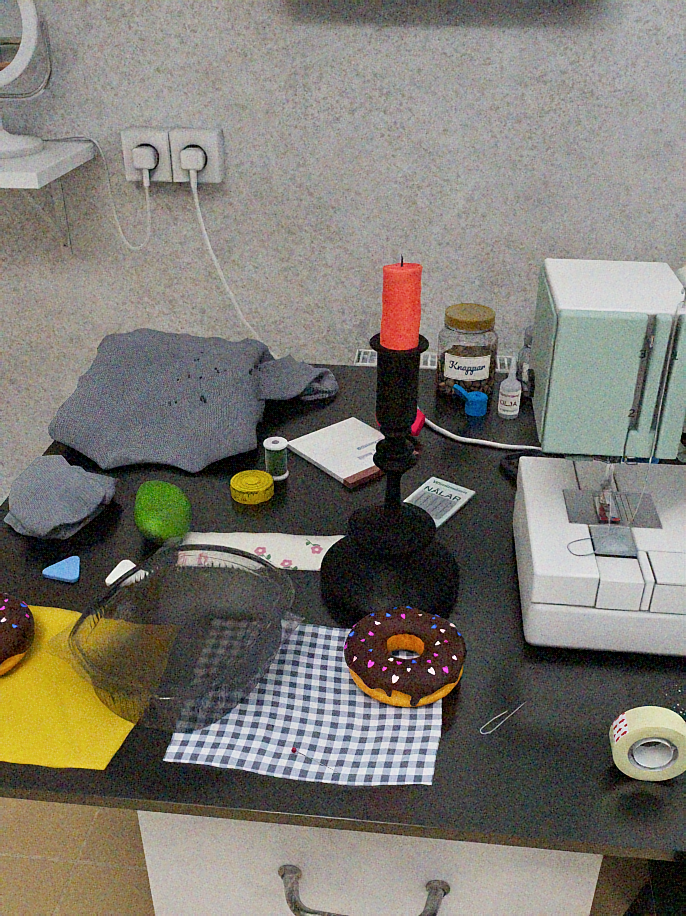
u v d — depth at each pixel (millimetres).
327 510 936
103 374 1088
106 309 1526
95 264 1487
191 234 1443
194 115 1350
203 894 789
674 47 1235
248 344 1140
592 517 769
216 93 1330
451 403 1159
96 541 885
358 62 1288
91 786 625
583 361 656
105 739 661
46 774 634
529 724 677
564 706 693
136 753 651
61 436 1021
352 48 1279
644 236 1367
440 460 1029
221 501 950
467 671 727
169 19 1286
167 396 1076
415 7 1244
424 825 598
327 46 1282
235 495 947
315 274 1455
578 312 642
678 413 668
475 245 1402
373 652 689
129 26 1297
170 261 1470
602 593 706
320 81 1306
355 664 689
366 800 616
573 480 826
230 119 1347
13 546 877
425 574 790
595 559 720
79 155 1314
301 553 863
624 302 660
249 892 780
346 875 754
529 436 1081
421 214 1387
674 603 704
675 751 622
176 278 1484
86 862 1370
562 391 670
